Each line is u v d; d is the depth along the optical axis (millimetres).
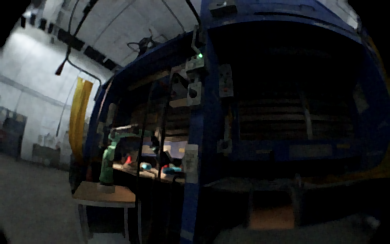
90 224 978
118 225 1258
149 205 1719
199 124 455
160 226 1527
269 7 374
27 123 1564
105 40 3656
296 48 464
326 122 582
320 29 214
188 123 1163
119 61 5317
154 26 3456
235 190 442
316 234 56
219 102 715
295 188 205
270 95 848
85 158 1097
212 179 557
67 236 547
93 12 1864
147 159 1925
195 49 526
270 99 845
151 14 2852
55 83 2543
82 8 1414
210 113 539
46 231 365
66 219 799
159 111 1366
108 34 3366
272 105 862
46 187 1179
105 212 1234
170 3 2438
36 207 520
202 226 449
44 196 883
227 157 917
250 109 914
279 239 80
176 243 1141
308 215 736
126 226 900
